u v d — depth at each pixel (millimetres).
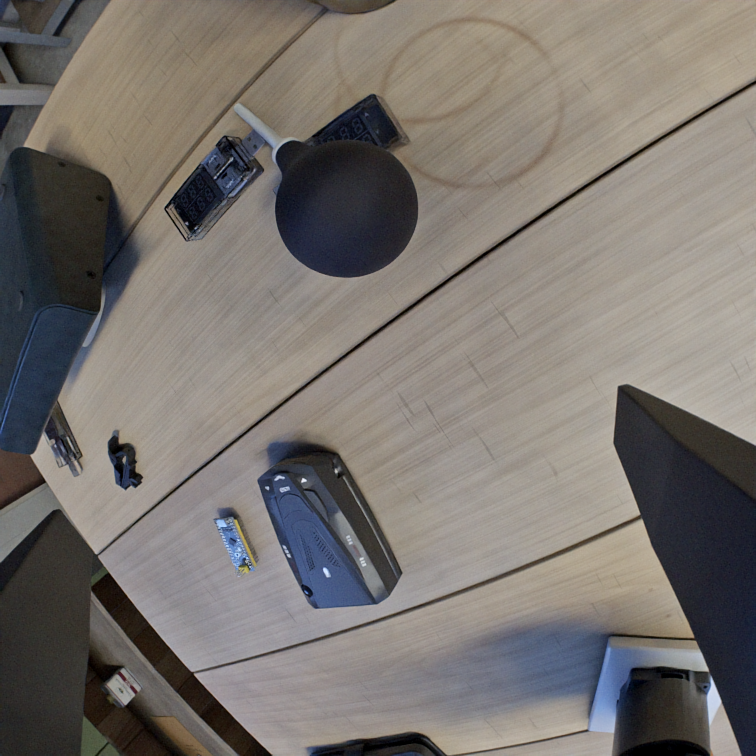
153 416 359
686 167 182
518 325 242
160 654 1913
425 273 249
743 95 156
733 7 138
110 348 351
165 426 358
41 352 243
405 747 386
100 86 269
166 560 422
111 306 336
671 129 179
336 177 179
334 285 269
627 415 63
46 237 233
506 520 285
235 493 355
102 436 393
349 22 207
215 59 238
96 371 367
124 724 1637
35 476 1943
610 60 175
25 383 256
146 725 1679
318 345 286
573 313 229
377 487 308
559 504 269
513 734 352
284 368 300
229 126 253
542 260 225
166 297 314
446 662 345
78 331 242
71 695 61
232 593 403
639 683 267
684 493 52
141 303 324
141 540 426
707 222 188
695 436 50
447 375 265
